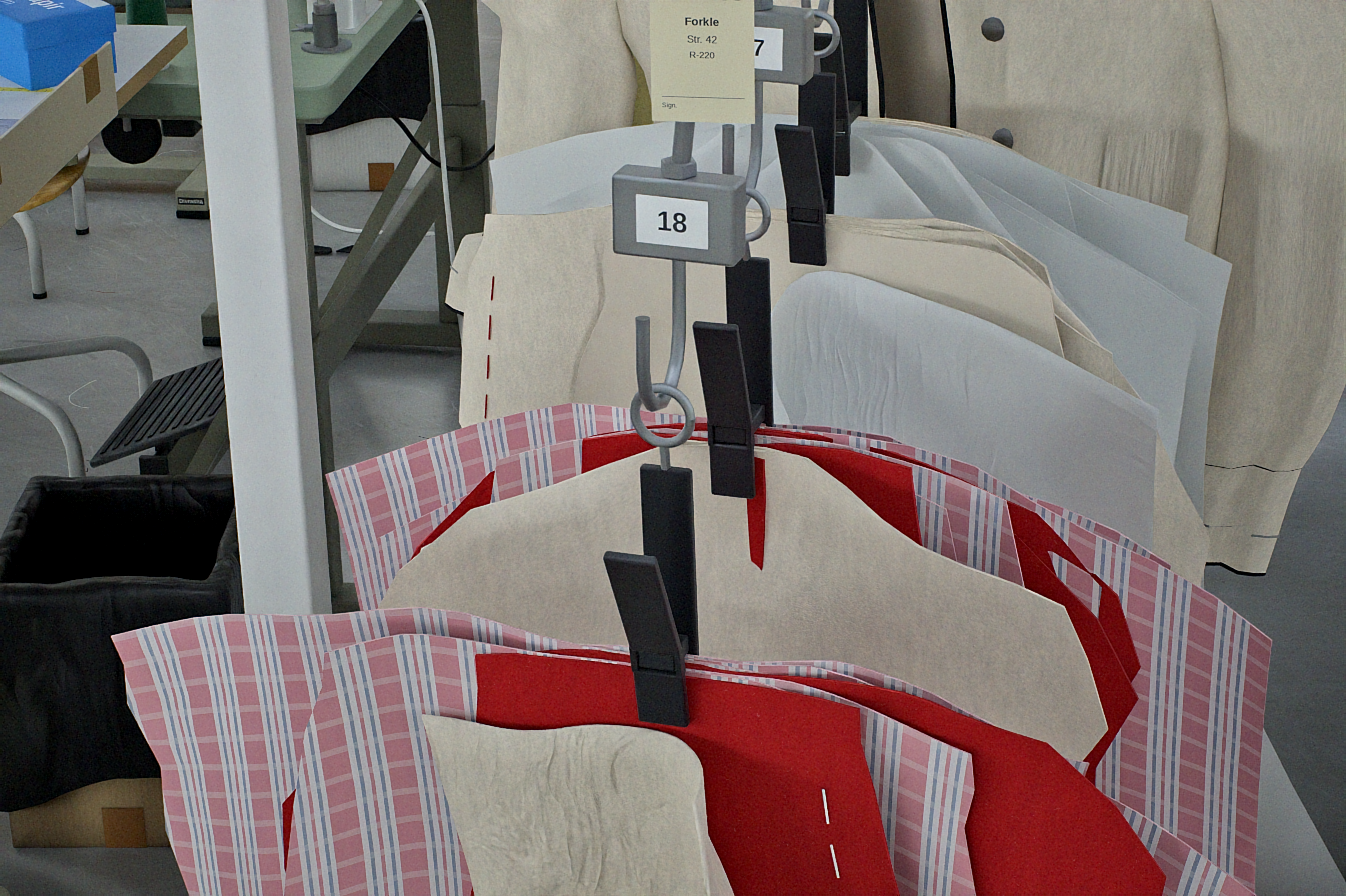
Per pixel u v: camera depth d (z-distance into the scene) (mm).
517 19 2077
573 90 2081
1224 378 2016
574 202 1951
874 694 1227
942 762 1223
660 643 1224
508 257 1804
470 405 1862
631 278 1787
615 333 1806
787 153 1690
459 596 1502
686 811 1263
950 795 1229
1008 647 1410
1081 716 1418
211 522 3623
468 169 4491
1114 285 1854
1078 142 1974
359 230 5375
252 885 1387
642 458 1460
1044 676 1415
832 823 1247
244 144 1953
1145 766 1501
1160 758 1499
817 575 1453
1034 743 1216
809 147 1681
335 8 3768
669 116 1156
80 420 4635
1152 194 1984
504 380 1838
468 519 1481
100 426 4612
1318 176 1944
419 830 1336
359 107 5492
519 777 1282
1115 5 1936
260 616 1330
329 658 1297
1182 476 1929
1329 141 1931
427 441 1576
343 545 4214
